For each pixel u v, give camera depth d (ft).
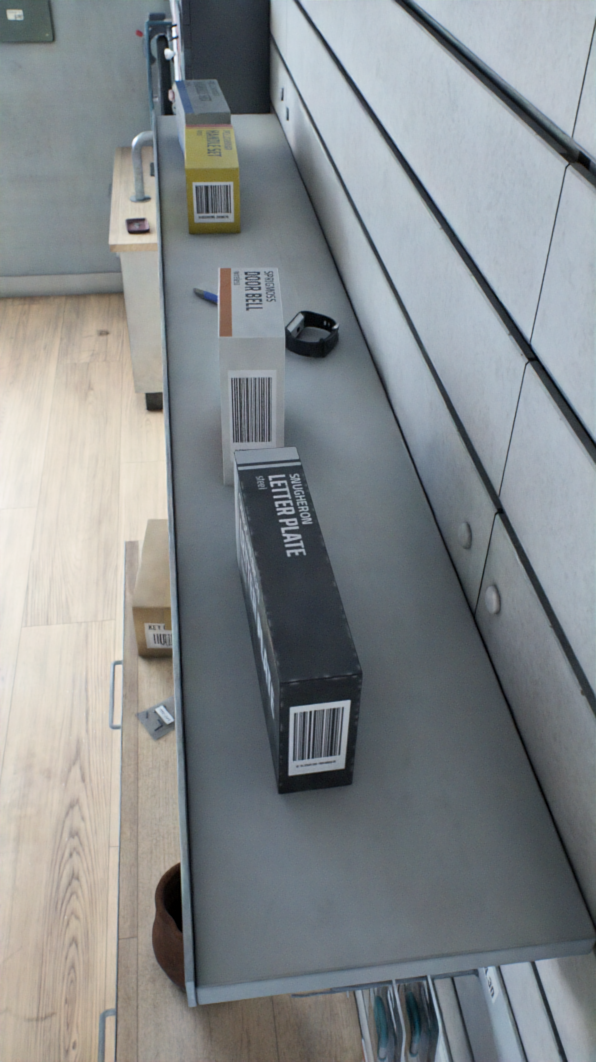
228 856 1.492
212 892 1.443
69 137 11.473
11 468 9.612
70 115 11.312
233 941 1.384
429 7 1.952
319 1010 4.047
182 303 3.017
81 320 12.190
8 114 11.209
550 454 1.469
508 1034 1.861
